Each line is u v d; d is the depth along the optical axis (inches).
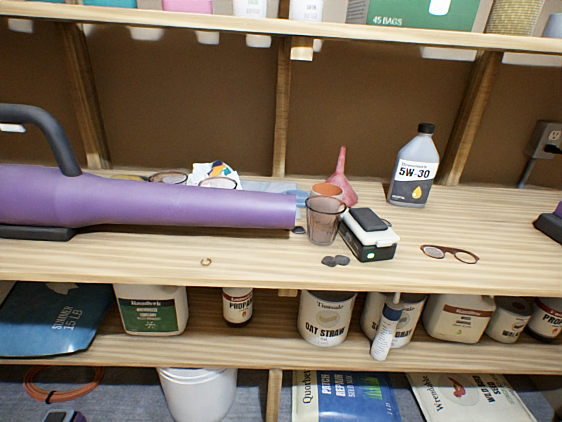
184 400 40.71
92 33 34.48
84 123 36.40
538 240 30.08
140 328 37.47
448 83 37.69
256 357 36.68
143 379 50.57
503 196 39.04
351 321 42.33
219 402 43.21
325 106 38.69
